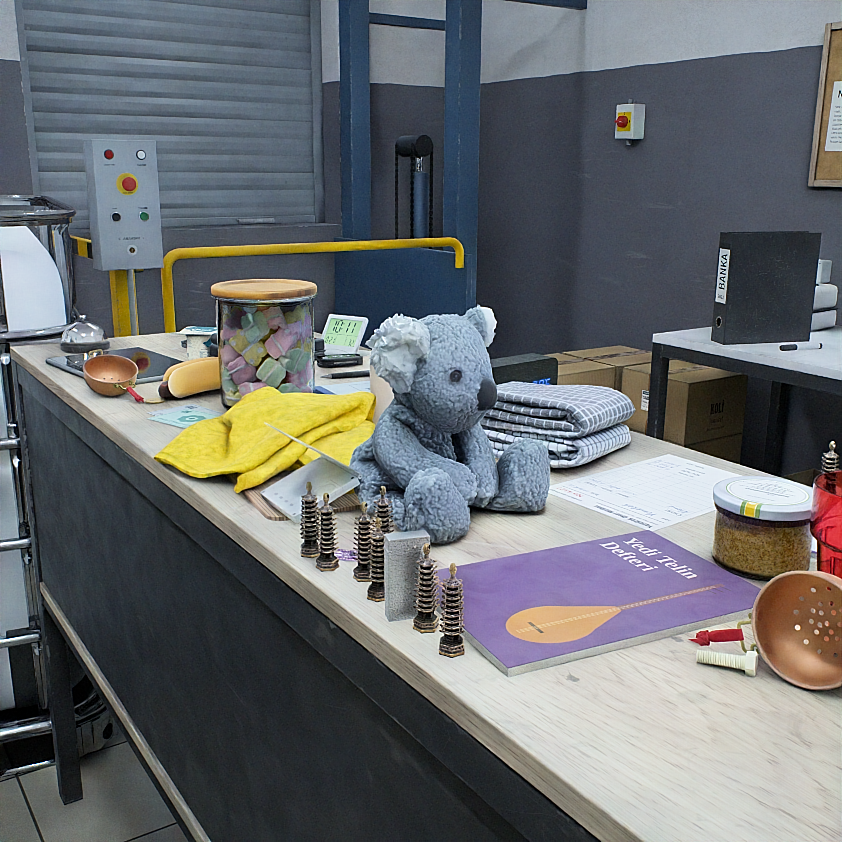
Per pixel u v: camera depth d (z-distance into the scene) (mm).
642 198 3763
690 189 3559
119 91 4080
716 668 632
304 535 809
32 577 1954
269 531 864
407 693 654
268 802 934
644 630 669
